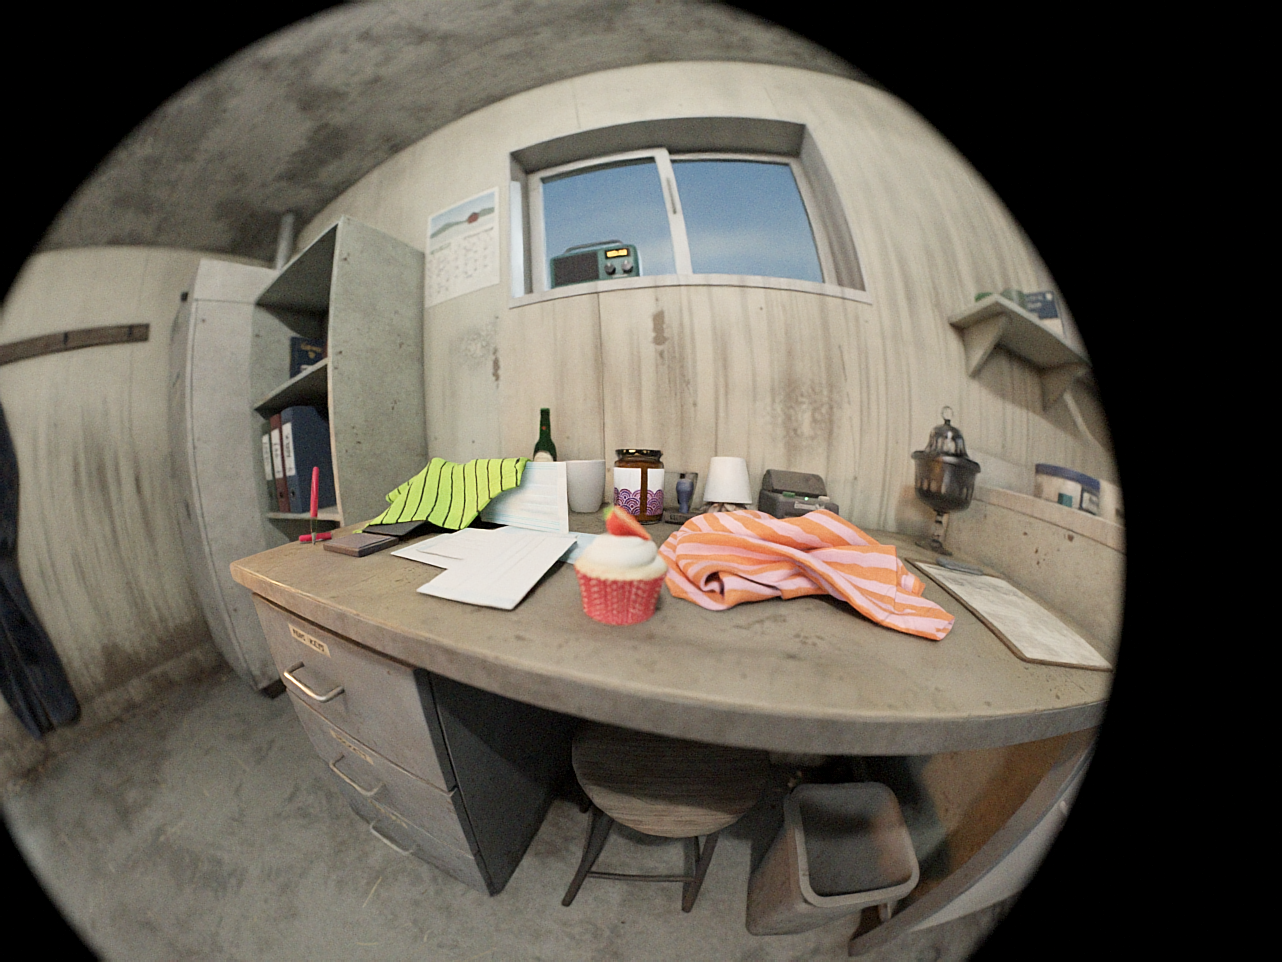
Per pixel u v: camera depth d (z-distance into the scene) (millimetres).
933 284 241
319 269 685
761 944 300
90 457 586
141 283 510
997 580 195
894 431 440
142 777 522
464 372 847
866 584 227
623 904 481
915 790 334
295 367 850
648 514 535
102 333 440
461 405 882
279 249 840
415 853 546
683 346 607
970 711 76
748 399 585
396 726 335
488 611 261
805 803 403
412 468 930
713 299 539
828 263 449
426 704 302
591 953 377
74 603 563
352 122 405
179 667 1076
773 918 283
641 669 181
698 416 646
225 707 997
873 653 155
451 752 341
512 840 536
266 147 347
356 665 330
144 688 875
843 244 360
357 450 746
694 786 362
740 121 272
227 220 618
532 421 812
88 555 635
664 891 494
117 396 638
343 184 733
